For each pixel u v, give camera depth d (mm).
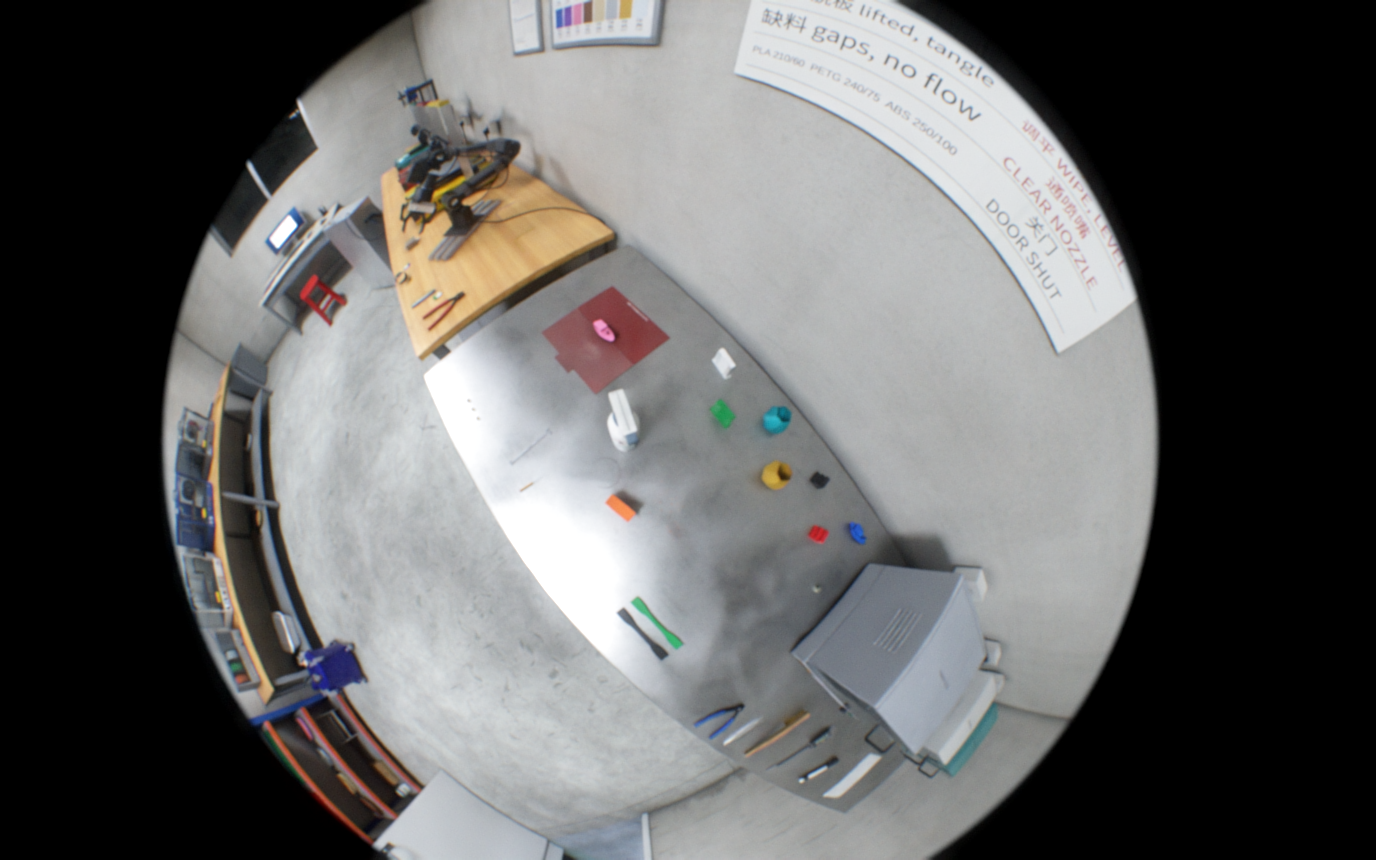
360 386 1370
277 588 703
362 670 883
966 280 206
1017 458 237
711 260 609
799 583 581
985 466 306
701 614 553
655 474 620
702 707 493
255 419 964
